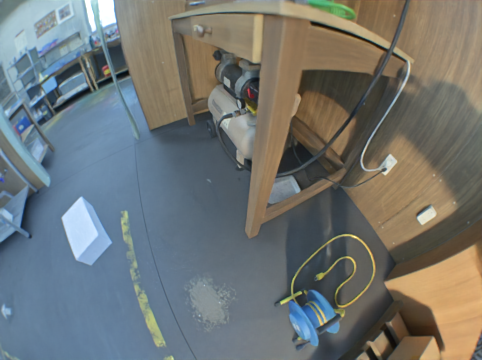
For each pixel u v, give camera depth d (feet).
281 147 1.108
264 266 2.277
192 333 1.675
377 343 1.133
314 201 2.903
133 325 1.617
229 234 2.564
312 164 3.413
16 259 1.515
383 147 1.943
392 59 0.901
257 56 0.709
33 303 1.135
